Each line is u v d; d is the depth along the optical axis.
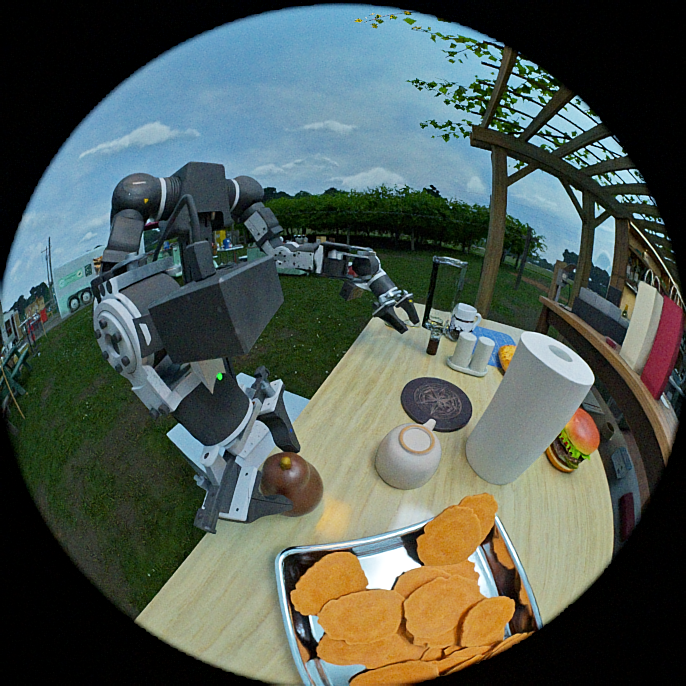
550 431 0.156
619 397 0.273
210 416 0.118
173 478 0.766
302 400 0.793
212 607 0.065
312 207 7.291
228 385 0.135
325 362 1.844
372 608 0.091
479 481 0.234
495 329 0.741
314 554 0.143
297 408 0.755
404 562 0.149
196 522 0.081
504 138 0.905
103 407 0.986
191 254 0.073
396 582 0.126
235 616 0.065
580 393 0.125
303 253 0.494
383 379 0.452
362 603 0.096
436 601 0.084
